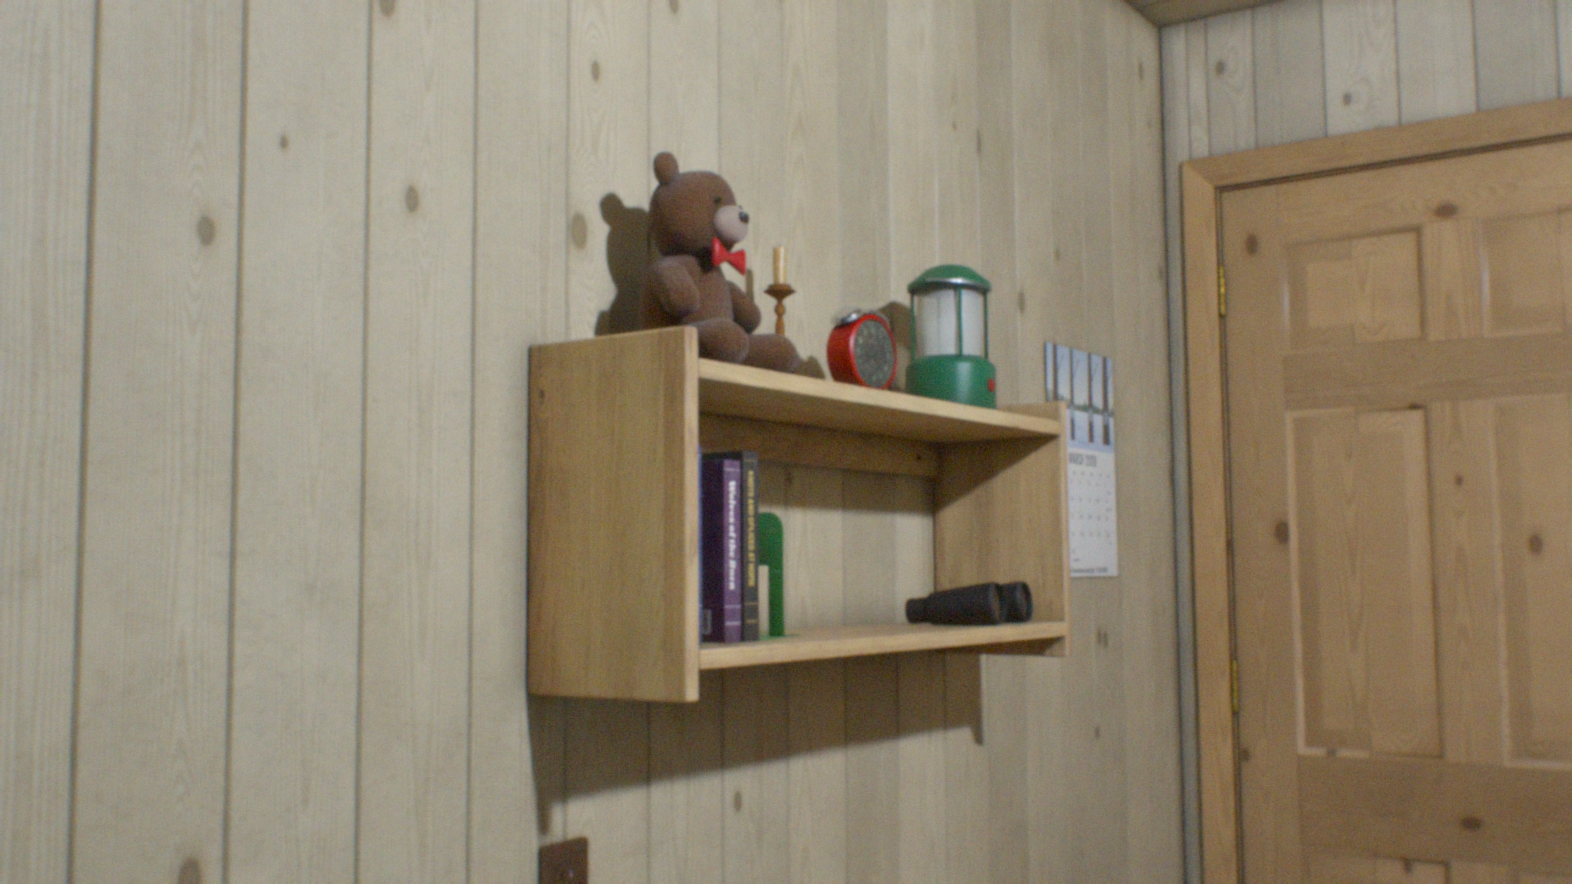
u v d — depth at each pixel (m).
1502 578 2.709
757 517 1.633
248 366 1.305
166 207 1.250
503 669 1.530
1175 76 3.115
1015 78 2.571
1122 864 2.752
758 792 1.867
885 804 2.106
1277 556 2.931
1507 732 2.685
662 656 1.453
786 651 1.568
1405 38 2.859
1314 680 2.882
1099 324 2.804
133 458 1.213
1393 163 2.856
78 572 1.173
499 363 1.549
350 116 1.410
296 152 1.358
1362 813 2.811
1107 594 2.765
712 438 1.810
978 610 1.994
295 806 1.319
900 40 2.260
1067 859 2.568
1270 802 2.907
